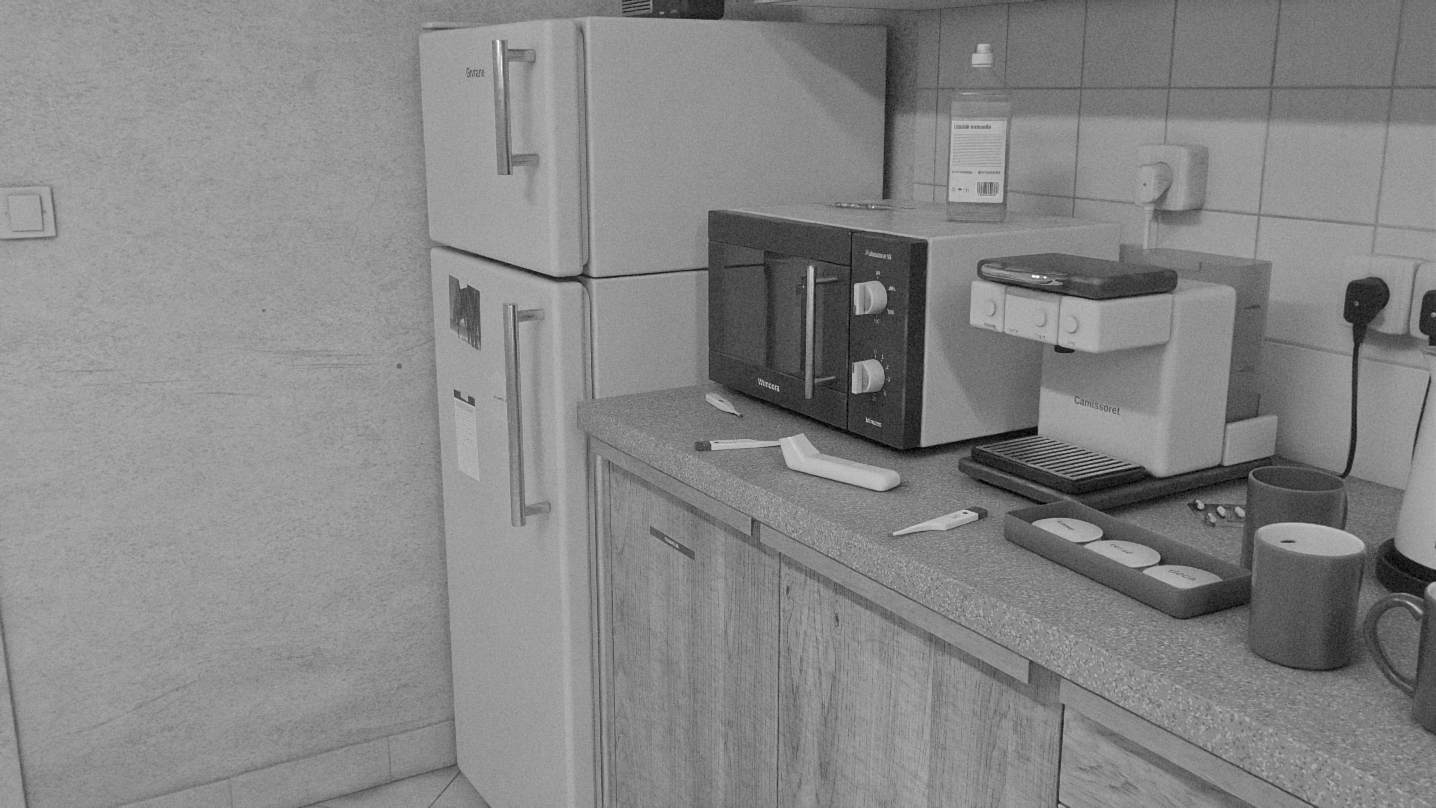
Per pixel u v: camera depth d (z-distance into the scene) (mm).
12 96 2016
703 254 1982
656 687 1848
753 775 1637
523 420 2028
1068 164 1818
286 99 2226
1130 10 1694
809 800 1529
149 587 2272
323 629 2453
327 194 2294
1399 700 955
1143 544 1242
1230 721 940
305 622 2432
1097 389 1453
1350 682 983
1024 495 1434
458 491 2342
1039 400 1664
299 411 2346
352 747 2522
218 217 2208
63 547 2186
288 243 2276
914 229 1604
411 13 2307
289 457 2353
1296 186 1520
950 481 1486
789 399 1758
